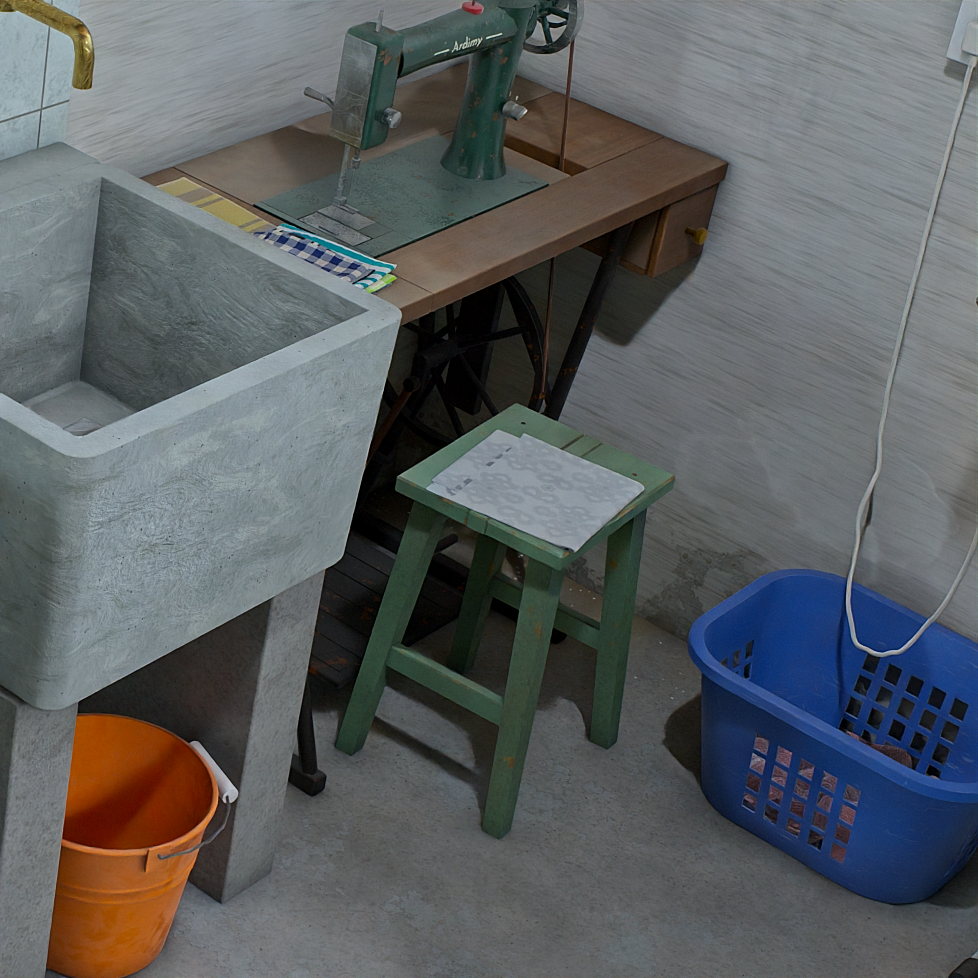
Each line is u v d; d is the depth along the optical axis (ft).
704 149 11.679
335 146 11.284
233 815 10.353
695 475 12.282
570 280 12.447
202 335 9.918
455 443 11.148
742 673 11.700
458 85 12.051
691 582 12.499
